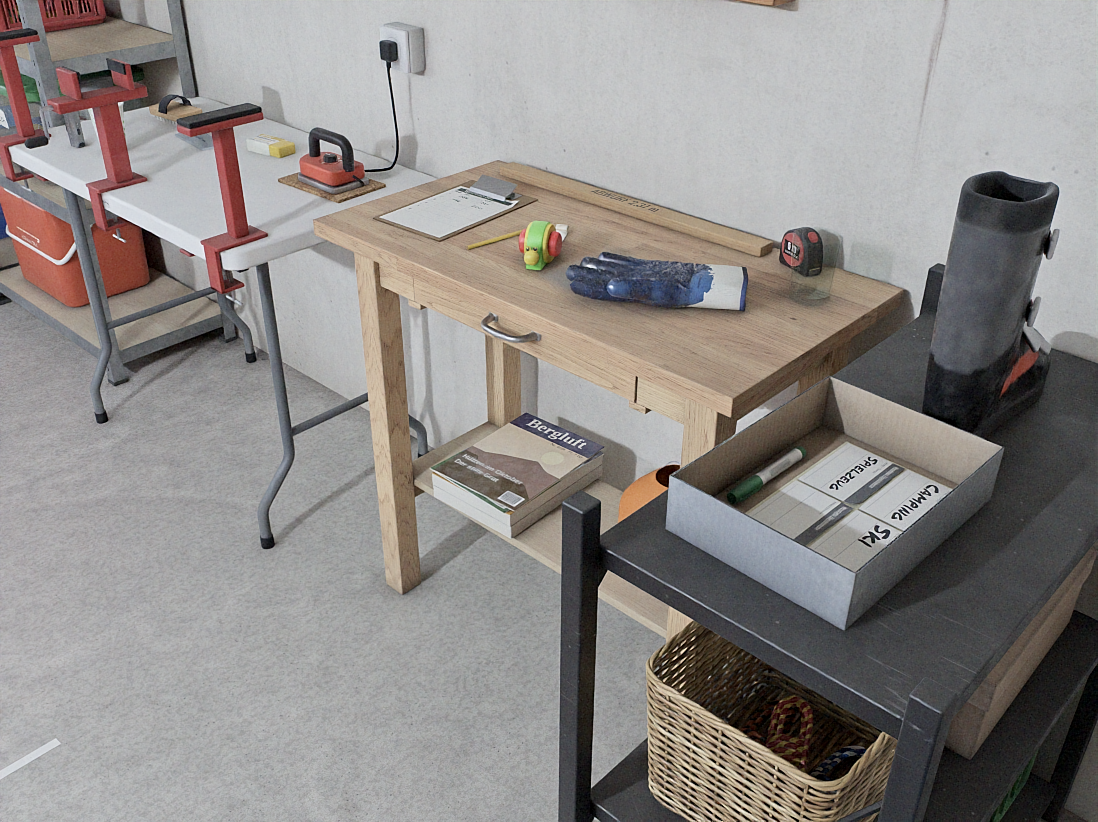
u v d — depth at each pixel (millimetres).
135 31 2904
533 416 2267
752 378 1416
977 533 1135
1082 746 1711
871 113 1602
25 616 2239
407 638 2189
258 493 2616
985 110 1484
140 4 2963
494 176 2093
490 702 2042
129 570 2367
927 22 1493
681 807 1278
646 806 1315
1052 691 1481
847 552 1096
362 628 2213
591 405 2296
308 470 2702
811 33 1619
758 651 1008
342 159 2201
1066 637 1572
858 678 955
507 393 2314
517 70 2070
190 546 2440
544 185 2029
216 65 2812
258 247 2002
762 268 1722
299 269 2917
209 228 2067
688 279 1574
